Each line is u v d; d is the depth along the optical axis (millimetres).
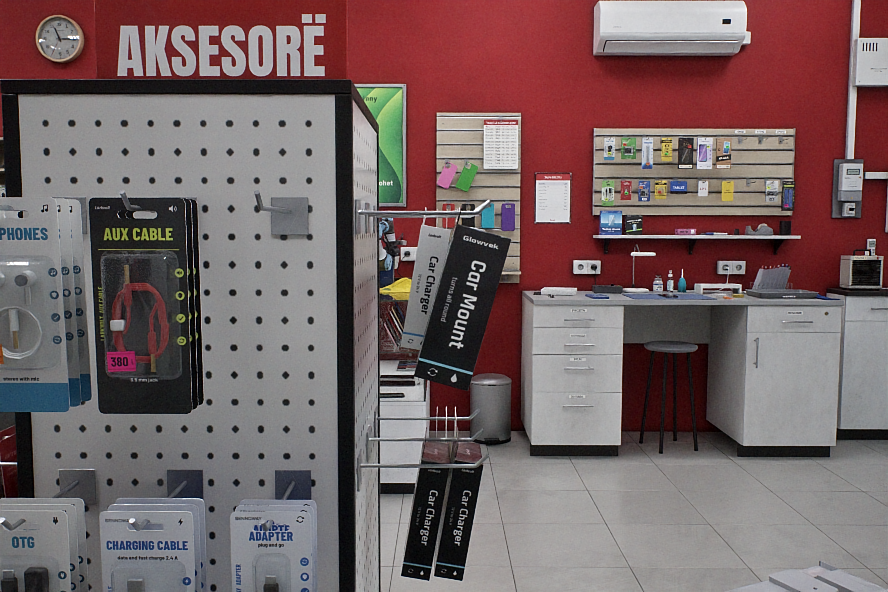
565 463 4427
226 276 699
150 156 691
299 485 713
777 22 4911
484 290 704
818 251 5026
